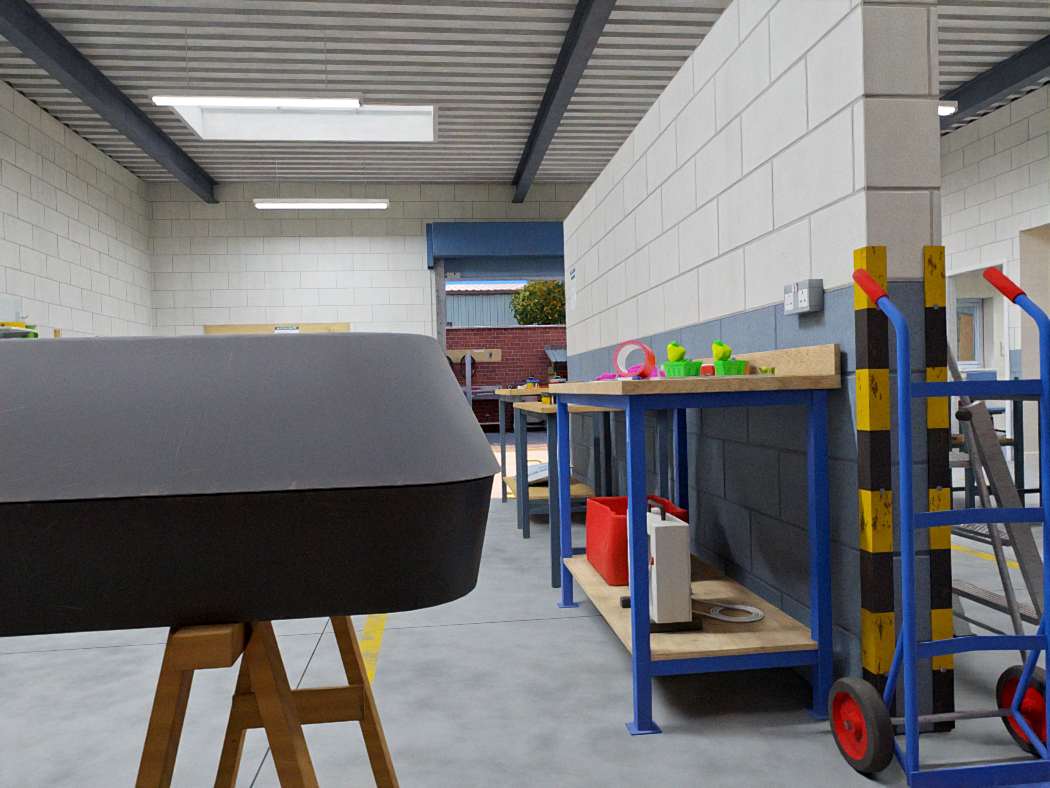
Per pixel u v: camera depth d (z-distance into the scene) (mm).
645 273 3735
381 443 951
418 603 980
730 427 2713
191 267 9547
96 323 7936
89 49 5808
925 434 1857
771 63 2305
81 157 7713
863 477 1866
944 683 1864
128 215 8864
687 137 3071
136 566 922
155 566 925
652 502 2227
